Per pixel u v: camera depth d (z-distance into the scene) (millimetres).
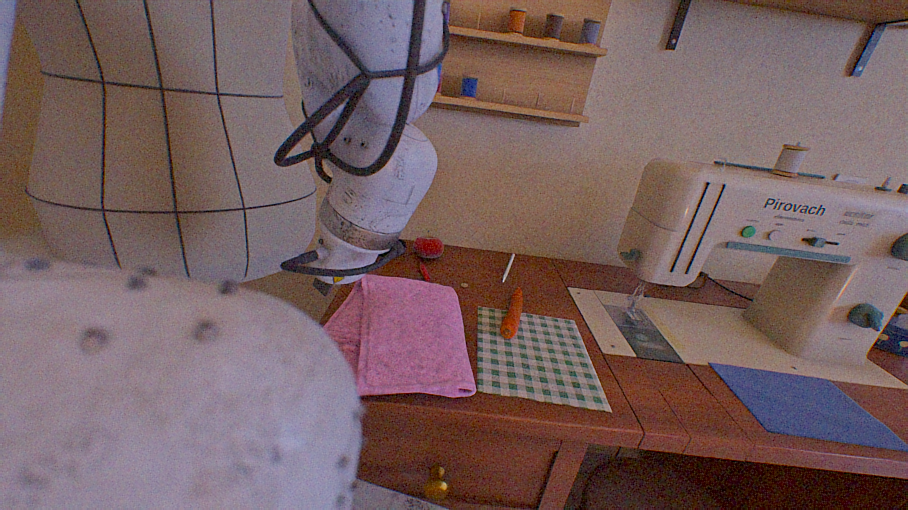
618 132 802
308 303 994
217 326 80
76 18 383
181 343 75
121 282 90
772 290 690
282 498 75
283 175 535
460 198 869
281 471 75
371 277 601
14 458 62
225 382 73
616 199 861
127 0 383
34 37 403
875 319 571
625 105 781
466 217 887
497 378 491
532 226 893
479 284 724
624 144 812
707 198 530
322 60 234
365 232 317
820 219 539
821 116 780
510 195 864
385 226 319
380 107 238
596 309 693
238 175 487
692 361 582
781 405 513
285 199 540
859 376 602
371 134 287
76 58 402
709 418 474
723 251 907
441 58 231
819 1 634
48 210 443
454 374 456
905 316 712
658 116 788
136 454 64
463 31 677
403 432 472
